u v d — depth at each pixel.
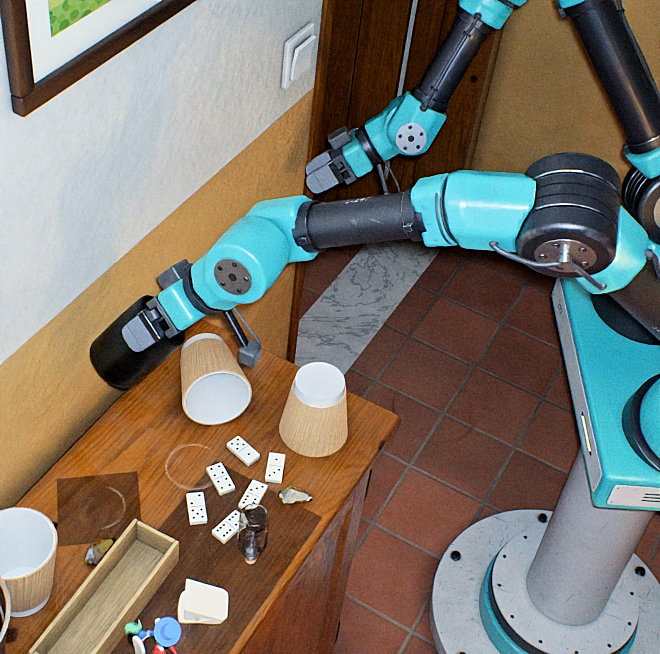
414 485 2.578
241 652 1.343
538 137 2.954
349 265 3.120
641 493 1.615
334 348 2.875
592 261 1.168
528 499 2.584
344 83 2.967
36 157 1.218
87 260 1.411
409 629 2.302
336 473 1.550
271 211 1.297
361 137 1.797
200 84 1.488
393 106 1.778
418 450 2.656
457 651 2.225
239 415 1.608
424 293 3.068
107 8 1.206
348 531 1.742
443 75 1.677
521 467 2.652
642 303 1.270
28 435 1.461
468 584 2.343
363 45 2.861
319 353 2.856
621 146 2.844
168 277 1.339
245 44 1.558
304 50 1.704
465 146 2.945
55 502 1.465
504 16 1.645
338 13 2.843
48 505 1.460
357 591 2.355
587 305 1.858
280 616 1.557
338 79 2.970
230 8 1.476
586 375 1.739
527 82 2.872
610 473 1.597
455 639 2.245
